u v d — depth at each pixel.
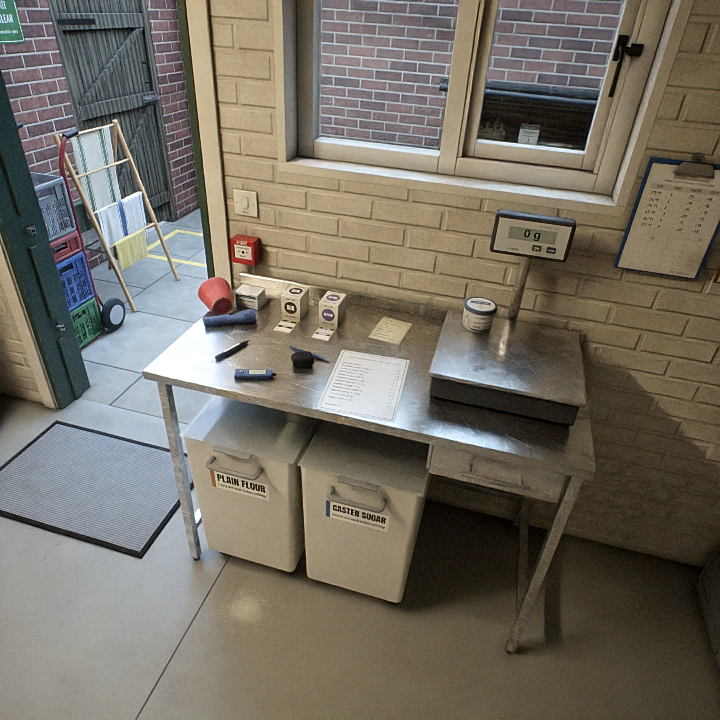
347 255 1.837
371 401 1.446
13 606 1.853
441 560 2.099
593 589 2.029
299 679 1.705
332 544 1.753
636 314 1.674
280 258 1.915
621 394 1.832
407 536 1.628
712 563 1.952
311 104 1.705
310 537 1.765
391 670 1.743
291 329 1.738
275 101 1.632
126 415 2.707
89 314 3.170
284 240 1.873
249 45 1.568
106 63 3.844
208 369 1.532
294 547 1.845
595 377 1.825
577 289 1.683
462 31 1.492
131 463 2.428
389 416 1.399
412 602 1.945
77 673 1.685
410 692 1.691
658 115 1.387
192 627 1.826
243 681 1.691
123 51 3.947
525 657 1.802
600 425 1.918
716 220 1.460
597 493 2.081
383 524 1.627
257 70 1.599
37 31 3.236
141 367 3.054
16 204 2.219
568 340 1.588
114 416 2.696
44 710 1.594
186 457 2.478
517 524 2.223
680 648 1.856
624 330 1.711
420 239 1.737
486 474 1.405
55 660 1.713
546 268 1.675
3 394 2.792
